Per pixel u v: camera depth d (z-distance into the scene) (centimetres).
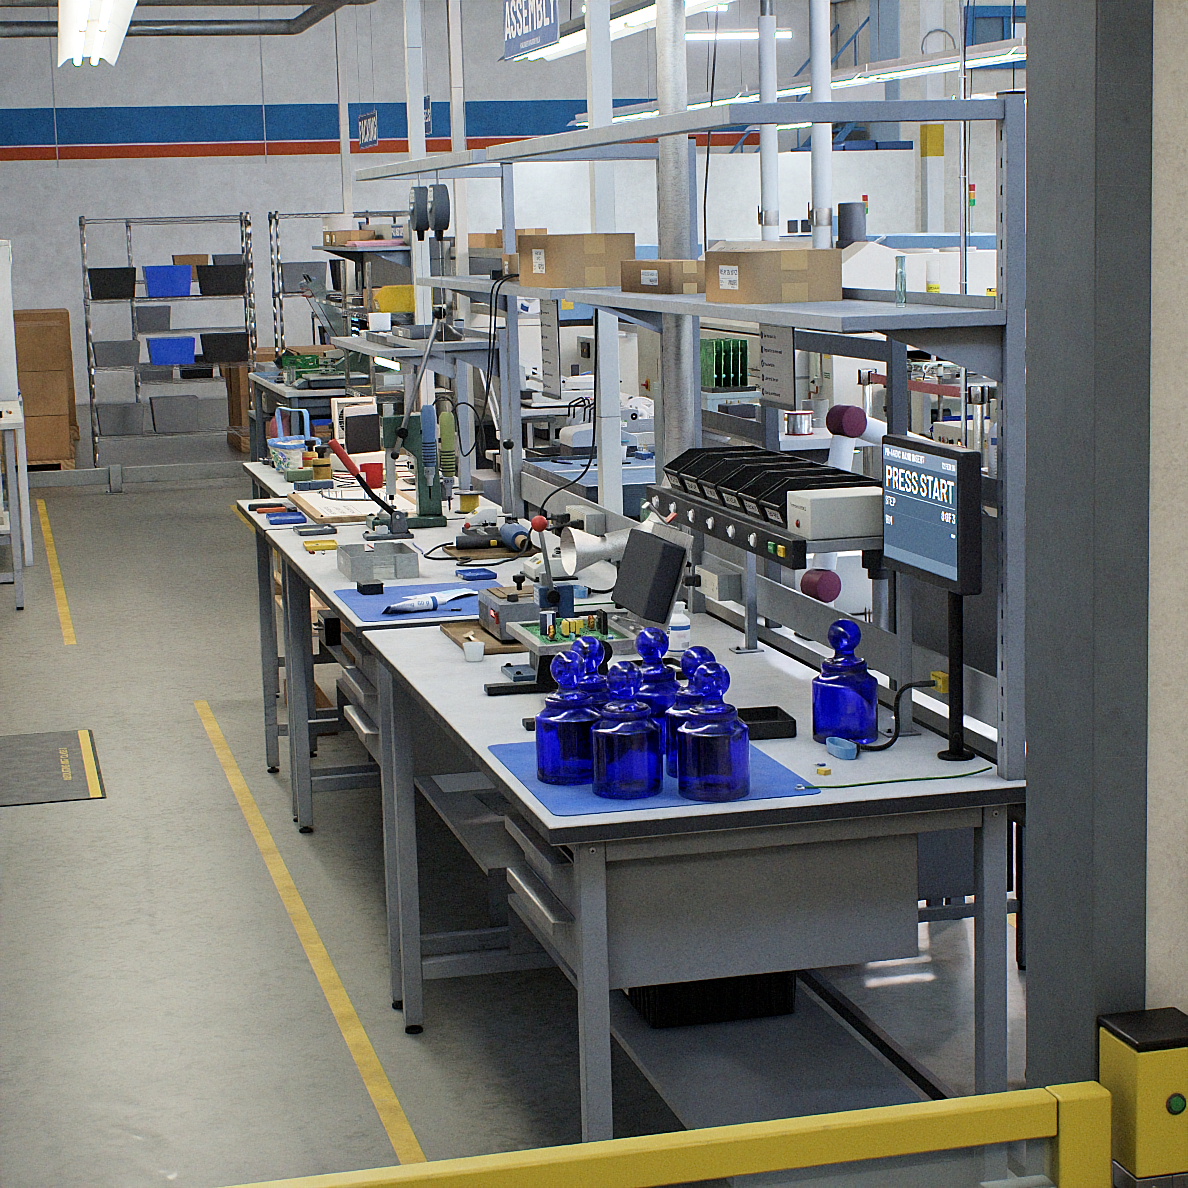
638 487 725.5
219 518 1502.7
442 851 690.0
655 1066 423.7
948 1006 543.4
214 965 588.9
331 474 839.3
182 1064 519.6
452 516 727.2
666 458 520.8
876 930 374.6
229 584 1221.6
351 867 675.5
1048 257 211.0
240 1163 463.6
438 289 1342.0
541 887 384.4
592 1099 362.4
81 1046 532.9
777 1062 424.0
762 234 1595.2
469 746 409.0
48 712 906.9
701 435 531.0
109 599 1182.7
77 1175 459.9
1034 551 217.9
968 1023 531.7
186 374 2426.6
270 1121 484.9
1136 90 200.8
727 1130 200.6
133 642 1056.6
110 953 601.1
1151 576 208.9
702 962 368.3
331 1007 554.6
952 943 590.0
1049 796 218.2
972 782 371.2
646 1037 438.9
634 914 364.5
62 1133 481.6
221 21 1540.2
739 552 534.0
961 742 387.2
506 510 730.2
